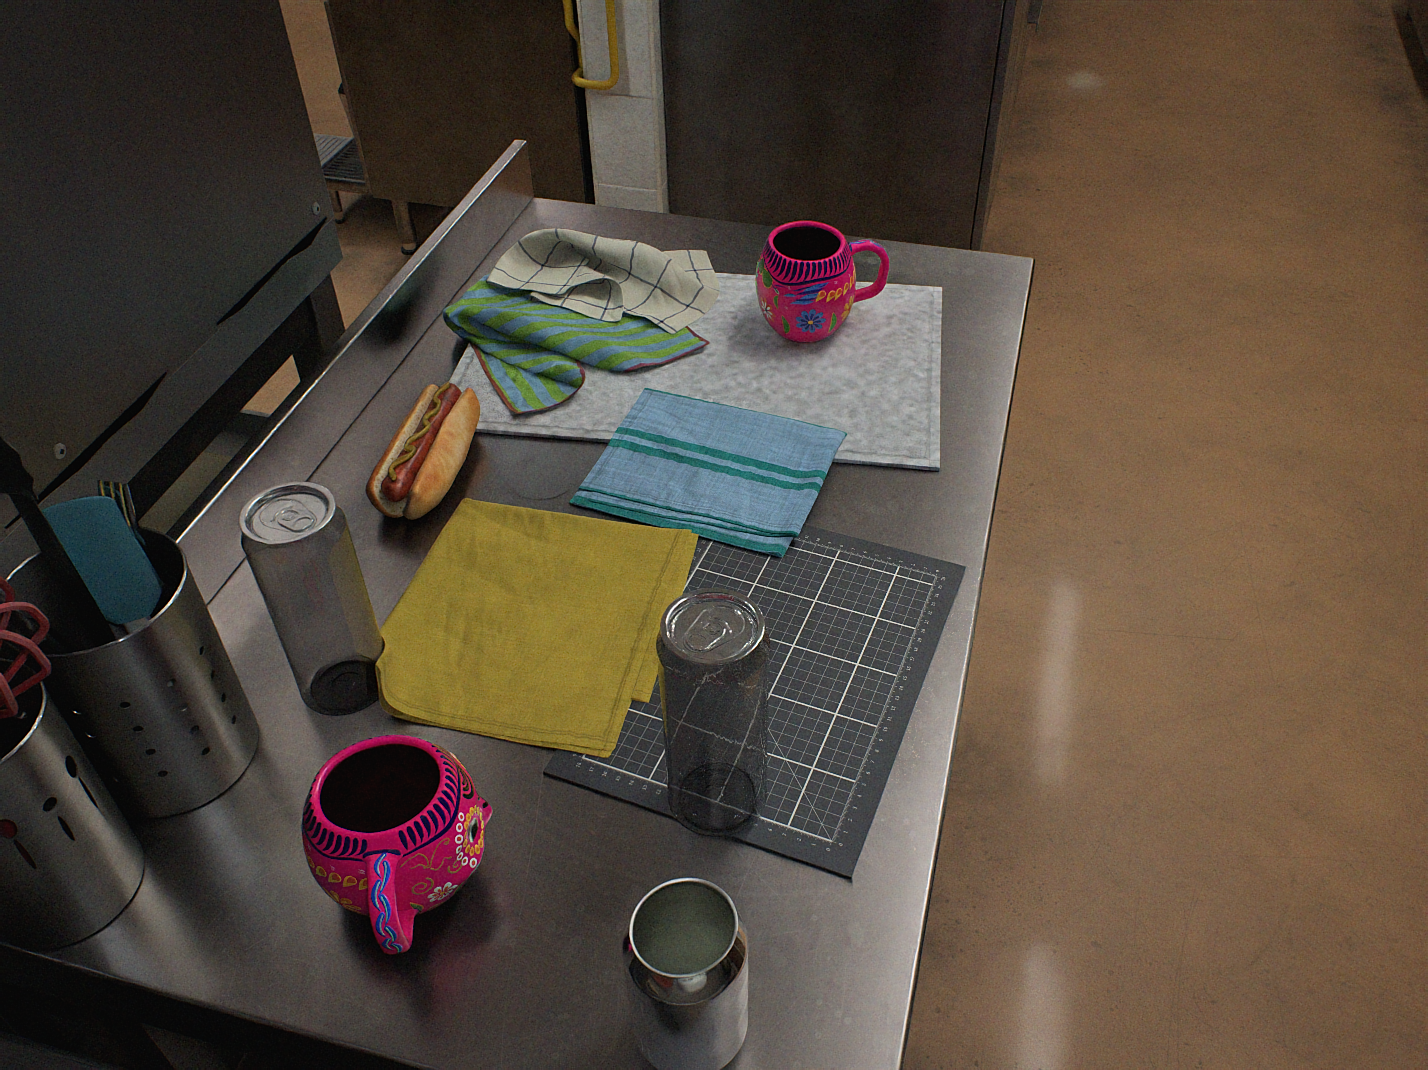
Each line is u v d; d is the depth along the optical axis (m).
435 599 0.946
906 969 0.722
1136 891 1.661
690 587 0.954
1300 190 3.109
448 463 1.022
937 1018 1.535
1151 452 2.349
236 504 0.966
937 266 1.306
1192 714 1.881
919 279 1.287
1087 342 2.625
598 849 0.785
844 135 2.444
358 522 1.020
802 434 1.077
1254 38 3.844
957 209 2.485
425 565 0.970
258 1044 0.731
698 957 0.709
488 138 2.633
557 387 1.145
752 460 1.060
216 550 0.950
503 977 0.722
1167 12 4.016
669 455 1.068
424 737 0.853
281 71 0.977
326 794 0.742
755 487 1.037
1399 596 2.058
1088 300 2.746
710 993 0.609
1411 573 2.098
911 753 0.837
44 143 0.758
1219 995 1.551
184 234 0.898
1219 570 2.111
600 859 0.780
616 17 2.355
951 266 1.305
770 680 0.883
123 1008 0.754
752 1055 0.686
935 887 1.670
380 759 0.755
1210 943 1.603
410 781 0.779
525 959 0.730
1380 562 2.119
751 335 1.206
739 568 0.968
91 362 0.829
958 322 1.226
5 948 0.742
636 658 0.895
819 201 2.556
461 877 0.722
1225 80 3.612
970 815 1.754
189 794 0.801
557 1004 0.709
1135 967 1.580
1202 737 1.849
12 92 0.728
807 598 0.943
